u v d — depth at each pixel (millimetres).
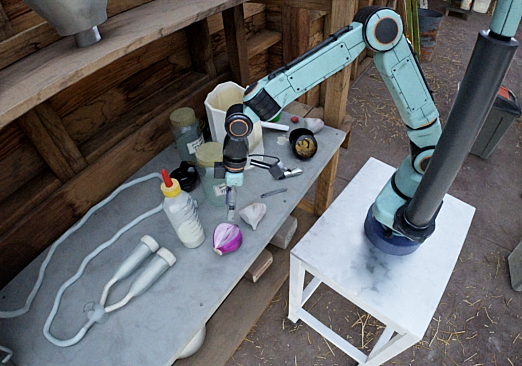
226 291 621
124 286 627
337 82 876
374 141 2059
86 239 726
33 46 517
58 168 692
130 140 837
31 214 643
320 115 1059
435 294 625
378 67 462
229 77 1115
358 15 413
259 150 868
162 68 969
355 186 890
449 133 393
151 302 598
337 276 687
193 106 1012
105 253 693
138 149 876
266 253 1156
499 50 283
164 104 930
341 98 908
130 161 866
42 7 387
